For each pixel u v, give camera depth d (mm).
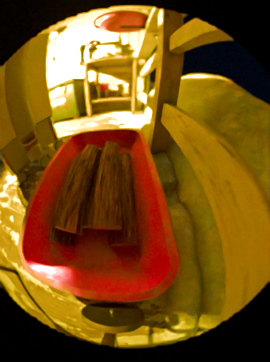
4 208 265
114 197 283
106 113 1251
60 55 531
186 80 493
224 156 110
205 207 259
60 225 198
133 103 1077
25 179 418
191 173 348
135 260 243
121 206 315
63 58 608
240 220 73
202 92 322
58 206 281
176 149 464
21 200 331
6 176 427
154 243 231
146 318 93
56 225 196
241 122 165
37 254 161
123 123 946
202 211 266
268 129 80
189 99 406
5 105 111
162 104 349
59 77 877
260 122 102
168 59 196
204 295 105
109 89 1229
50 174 335
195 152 186
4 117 137
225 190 109
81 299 129
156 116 391
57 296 107
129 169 429
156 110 371
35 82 183
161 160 496
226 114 214
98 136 568
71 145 507
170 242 191
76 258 227
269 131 78
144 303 141
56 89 745
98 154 452
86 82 812
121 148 615
